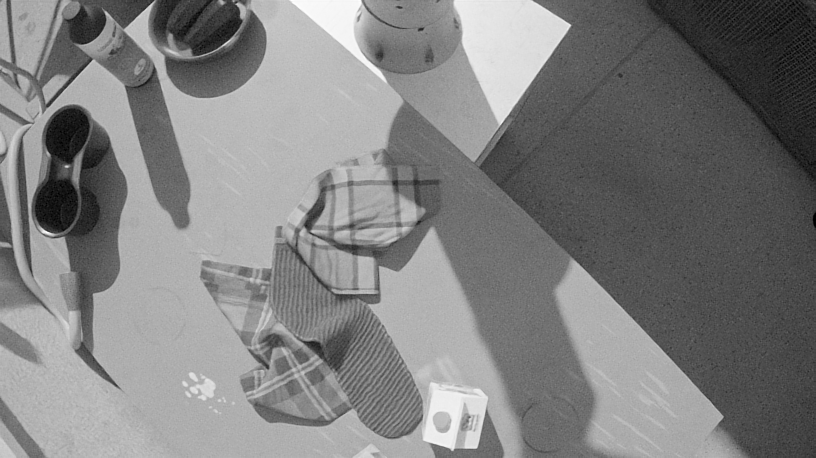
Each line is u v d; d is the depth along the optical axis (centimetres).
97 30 59.6
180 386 72.7
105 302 73.8
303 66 77.0
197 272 74.2
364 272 73.3
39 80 151.8
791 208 147.9
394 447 72.1
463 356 73.2
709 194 148.2
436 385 68.3
